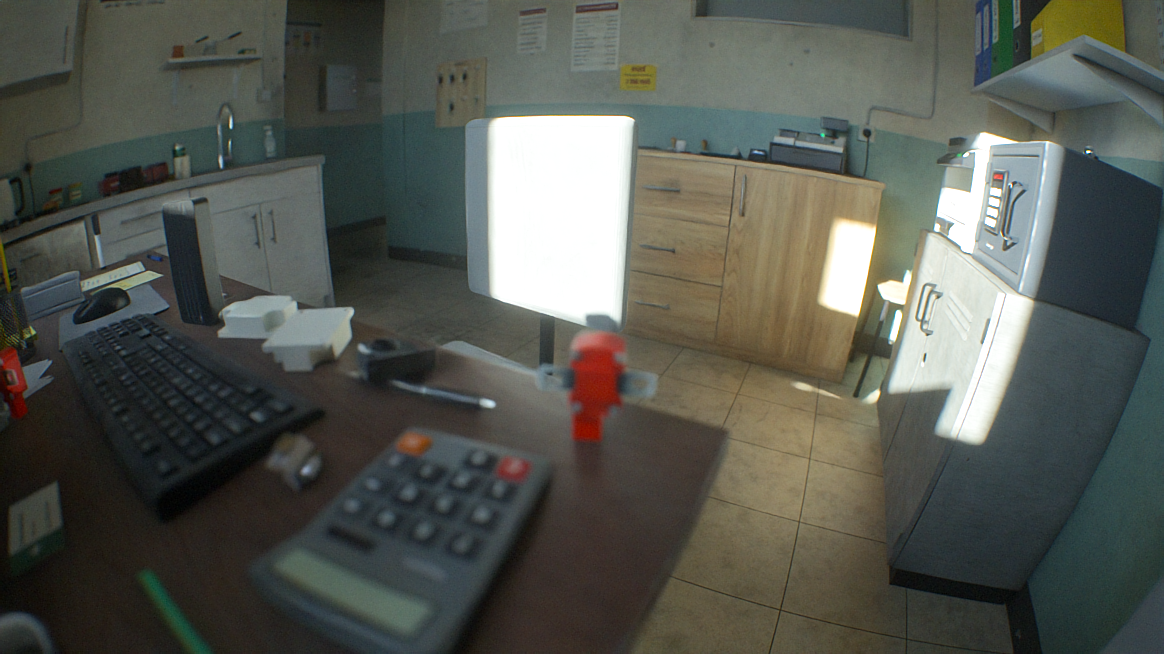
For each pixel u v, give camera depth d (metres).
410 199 3.387
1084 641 0.480
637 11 2.228
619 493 0.274
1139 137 0.542
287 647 0.154
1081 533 0.643
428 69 2.922
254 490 0.241
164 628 0.139
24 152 0.940
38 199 1.085
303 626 0.167
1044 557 0.762
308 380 0.369
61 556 0.143
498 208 0.921
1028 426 0.726
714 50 2.148
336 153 4.201
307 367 0.383
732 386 1.971
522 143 0.838
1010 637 0.757
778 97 2.104
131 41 1.270
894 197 2.019
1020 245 0.697
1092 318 0.604
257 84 2.052
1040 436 0.716
